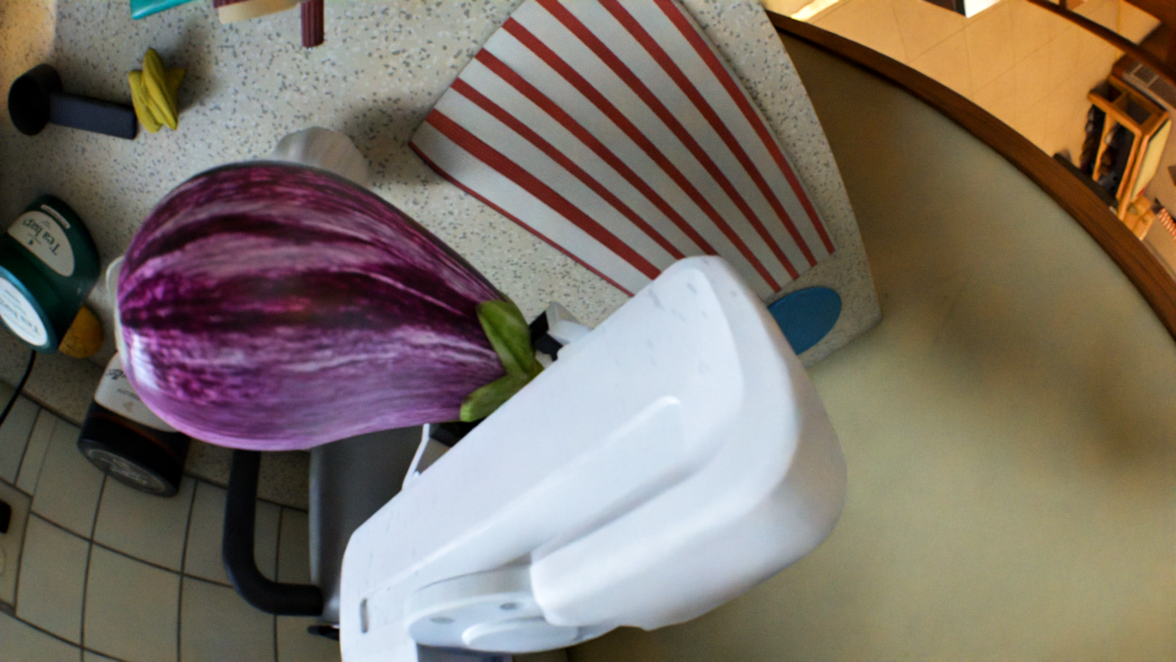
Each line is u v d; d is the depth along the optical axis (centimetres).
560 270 28.4
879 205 50.5
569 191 23.4
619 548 6.0
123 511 17.4
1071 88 104.4
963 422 34.5
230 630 21.1
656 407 8.8
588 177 23.0
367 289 8.8
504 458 10.8
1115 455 20.7
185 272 5.1
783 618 38.1
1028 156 35.0
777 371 6.6
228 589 23.6
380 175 19.6
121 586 13.5
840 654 32.2
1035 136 129.6
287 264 6.9
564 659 51.1
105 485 16.6
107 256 14.1
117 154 10.5
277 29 11.5
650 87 19.3
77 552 10.6
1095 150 140.1
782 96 21.1
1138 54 37.1
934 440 36.1
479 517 10.0
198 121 12.6
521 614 8.1
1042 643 18.6
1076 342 27.5
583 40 16.6
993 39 90.1
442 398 12.6
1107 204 111.2
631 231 26.8
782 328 39.8
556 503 9.0
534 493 9.6
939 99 46.7
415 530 11.5
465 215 23.2
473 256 25.7
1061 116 119.1
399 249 10.1
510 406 12.0
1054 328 29.9
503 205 23.2
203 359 5.6
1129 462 19.1
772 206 27.4
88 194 10.5
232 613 22.4
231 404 6.3
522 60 16.7
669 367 9.0
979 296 37.5
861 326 44.5
